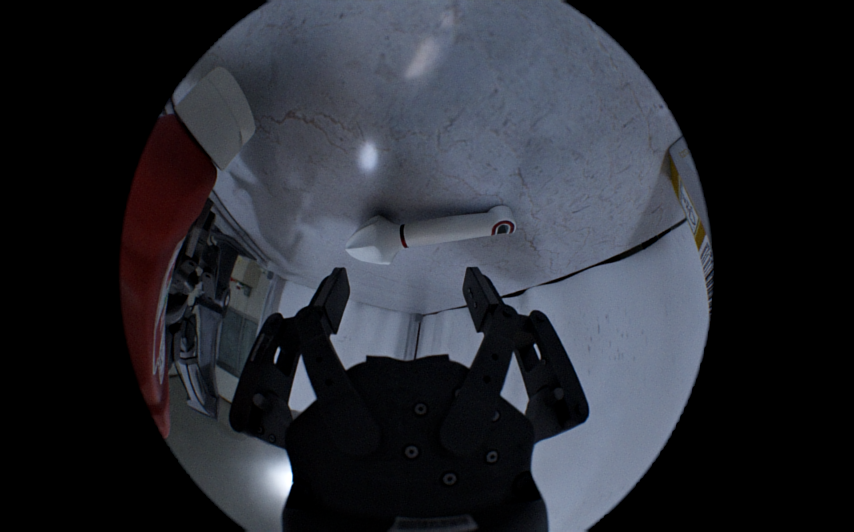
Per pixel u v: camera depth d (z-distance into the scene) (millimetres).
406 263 297
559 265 207
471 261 252
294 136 91
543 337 61
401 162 120
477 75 51
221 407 772
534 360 71
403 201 162
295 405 533
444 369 54
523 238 176
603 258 154
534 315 72
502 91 55
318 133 93
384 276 379
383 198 161
